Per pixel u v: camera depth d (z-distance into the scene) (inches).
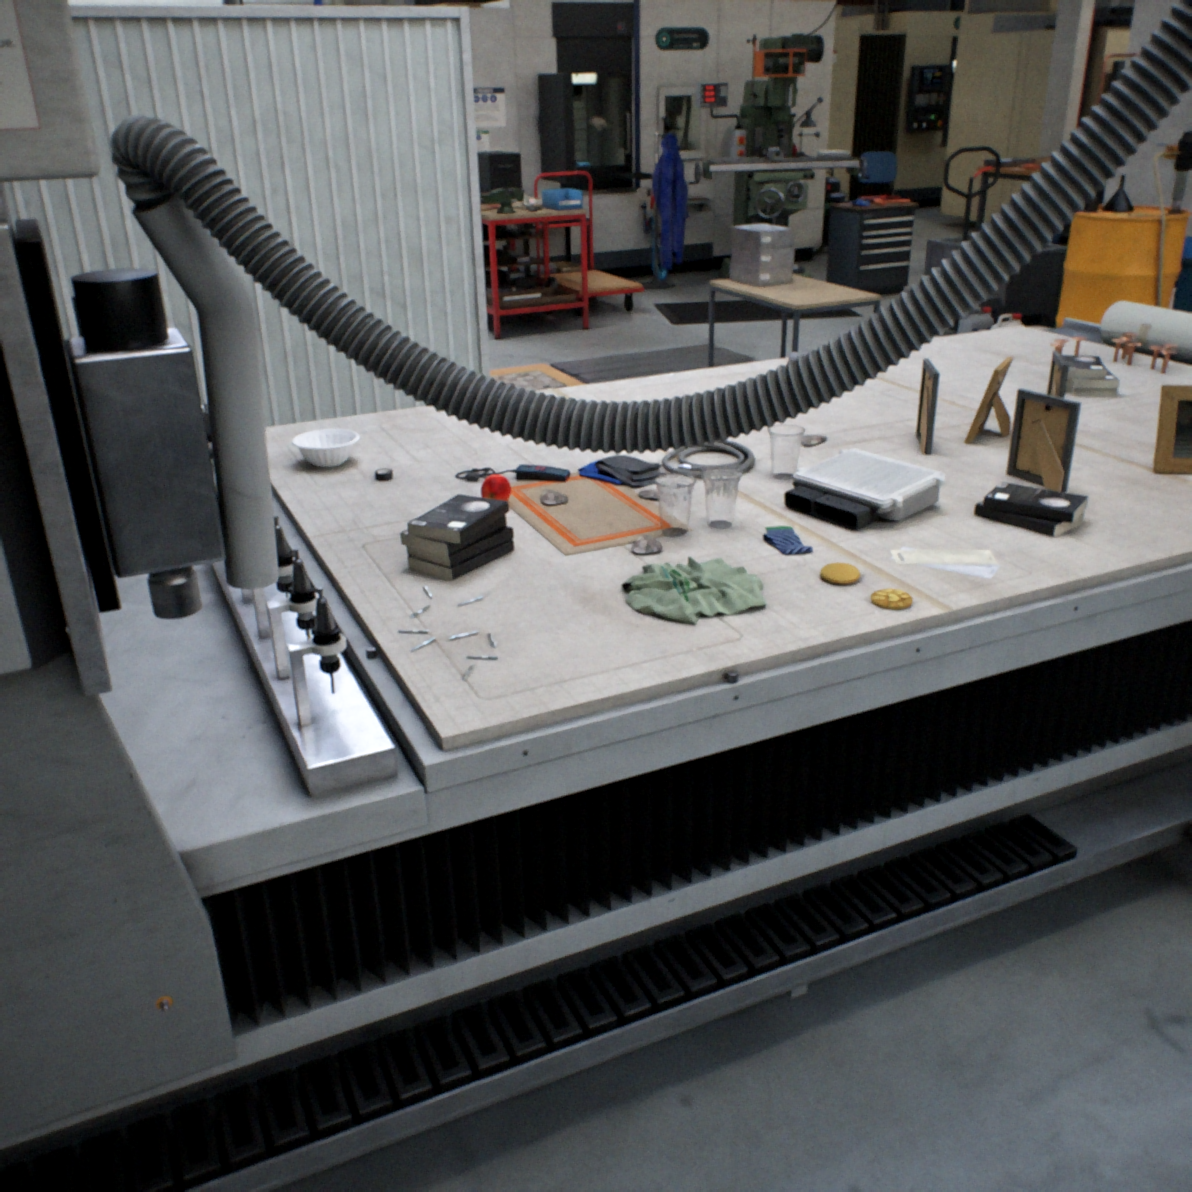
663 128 401.45
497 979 86.81
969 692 90.86
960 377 151.86
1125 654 98.90
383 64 180.10
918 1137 81.54
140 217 52.07
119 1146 73.17
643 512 107.31
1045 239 44.46
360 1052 79.68
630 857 81.92
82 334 55.65
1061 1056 87.94
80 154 48.01
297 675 72.55
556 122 370.49
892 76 570.29
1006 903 96.11
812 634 83.81
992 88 500.32
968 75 513.91
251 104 174.25
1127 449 122.31
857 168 377.97
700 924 94.11
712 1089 85.67
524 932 80.22
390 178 186.88
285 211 181.94
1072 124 452.63
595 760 76.65
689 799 82.63
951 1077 86.30
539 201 335.57
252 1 623.34
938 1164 79.52
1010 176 403.20
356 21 176.25
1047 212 43.70
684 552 98.54
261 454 58.81
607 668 79.62
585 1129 82.65
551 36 376.12
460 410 51.63
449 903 76.72
